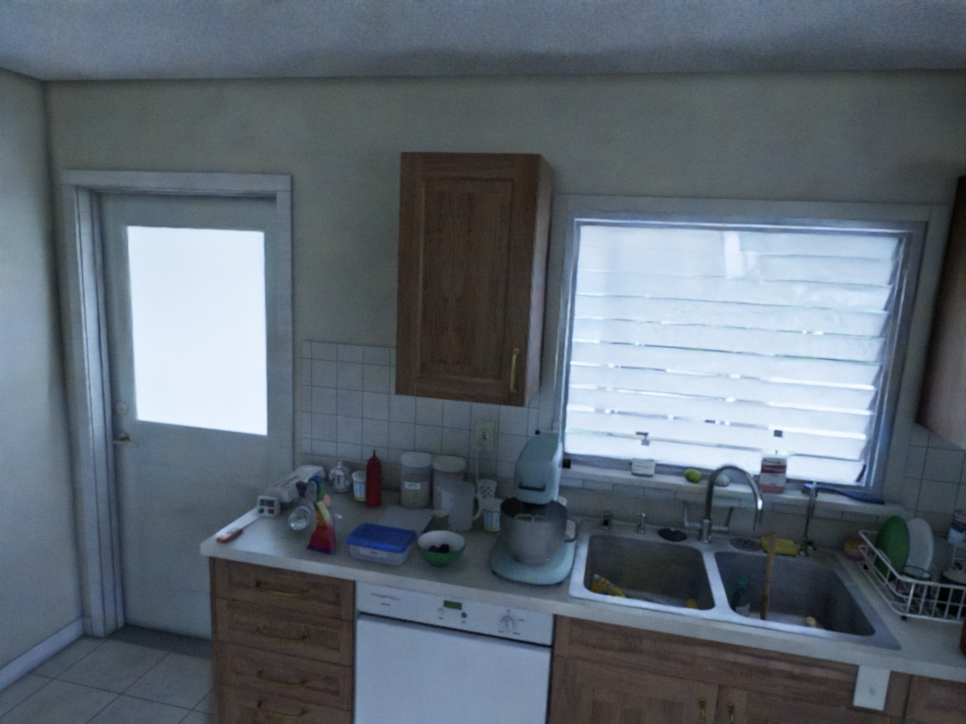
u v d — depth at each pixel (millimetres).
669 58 1852
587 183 2093
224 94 2326
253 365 2615
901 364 1976
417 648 1850
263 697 1997
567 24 1626
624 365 2268
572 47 1799
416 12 1595
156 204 2574
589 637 1718
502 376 1930
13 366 2462
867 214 1914
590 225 2124
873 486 2053
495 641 1804
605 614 1660
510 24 1645
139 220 2603
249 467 2680
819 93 1902
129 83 2404
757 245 2091
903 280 1944
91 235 2614
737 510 2138
